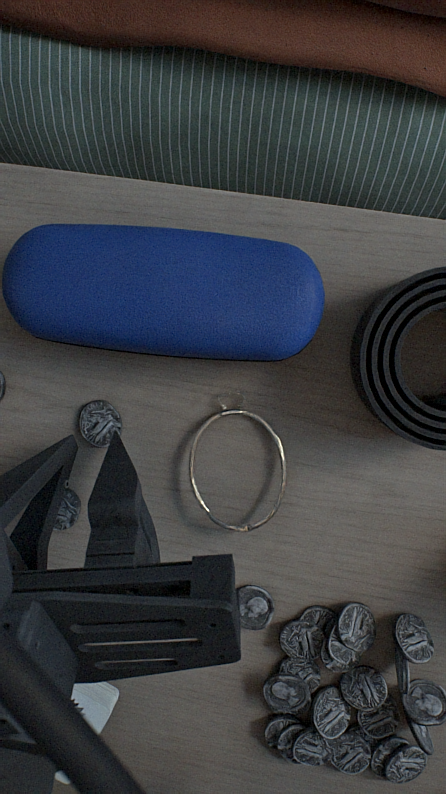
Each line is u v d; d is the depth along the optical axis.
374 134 0.444
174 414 0.287
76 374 0.289
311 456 0.284
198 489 0.290
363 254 0.271
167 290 0.241
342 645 0.281
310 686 0.294
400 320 0.239
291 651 0.290
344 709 0.291
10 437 0.295
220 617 0.174
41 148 0.500
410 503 0.282
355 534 0.286
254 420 0.284
